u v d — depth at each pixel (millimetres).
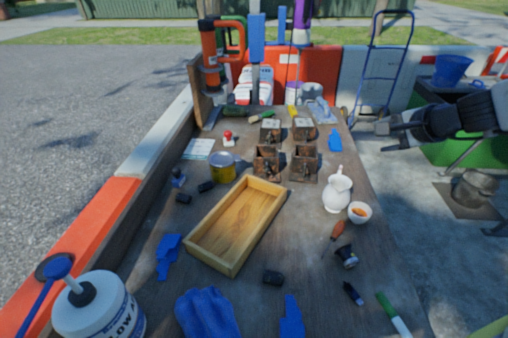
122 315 423
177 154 976
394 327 512
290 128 1152
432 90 2316
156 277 605
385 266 618
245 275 605
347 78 2854
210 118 1235
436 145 2242
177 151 975
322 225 720
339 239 682
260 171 890
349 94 2933
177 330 514
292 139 1076
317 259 636
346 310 539
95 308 391
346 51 2700
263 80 2328
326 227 714
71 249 762
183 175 865
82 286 399
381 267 616
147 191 755
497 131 348
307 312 537
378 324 517
